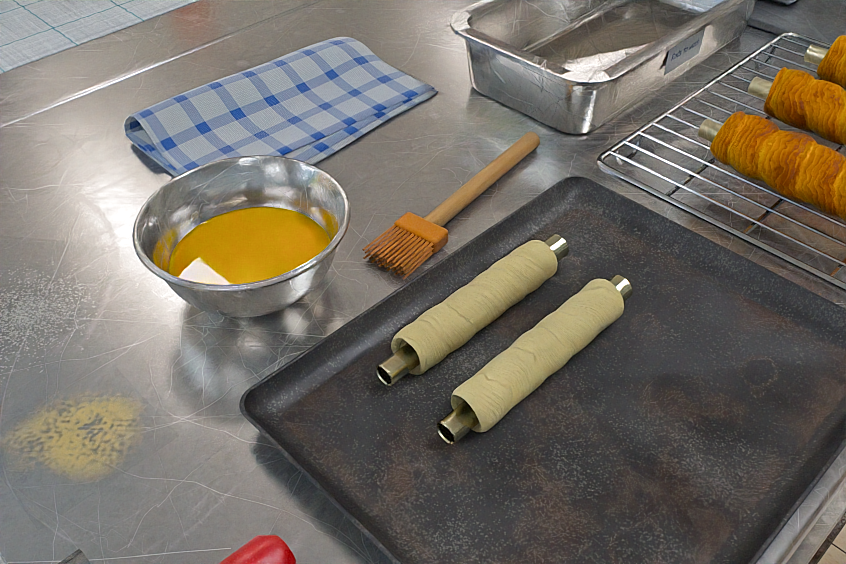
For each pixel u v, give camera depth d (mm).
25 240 608
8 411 489
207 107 704
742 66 745
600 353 512
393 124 721
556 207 617
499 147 691
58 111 745
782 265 576
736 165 604
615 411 478
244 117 714
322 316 545
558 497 436
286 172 582
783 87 645
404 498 437
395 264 564
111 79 787
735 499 434
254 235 574
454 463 453
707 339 519
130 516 435
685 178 655
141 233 524
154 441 471
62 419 484
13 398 496
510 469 449
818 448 452
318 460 455
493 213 625
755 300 544
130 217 627
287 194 589
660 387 491
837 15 846
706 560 408
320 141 692
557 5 816
